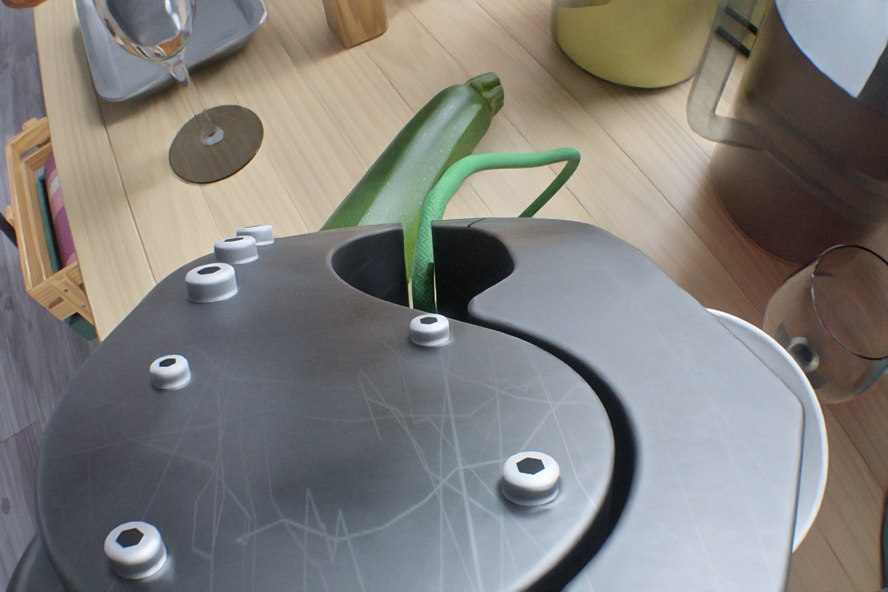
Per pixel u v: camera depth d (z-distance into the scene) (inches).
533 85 14.58
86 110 15.37
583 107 14.22
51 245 36.72
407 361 2.15
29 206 35.43
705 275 12.19
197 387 2.05
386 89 14.76
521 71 14.81
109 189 14.04
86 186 14.16
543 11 15.79
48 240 36.91
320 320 2.53
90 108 15.38
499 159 7.64
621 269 2.85
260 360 2.22
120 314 12.54
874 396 10.79
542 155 8.78
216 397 1.98
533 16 15.71
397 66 15.09
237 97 15.01
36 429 42.54
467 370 2.06
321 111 14.58
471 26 15.62
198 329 2.51
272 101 14.85
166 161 14.27
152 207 13.70
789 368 6.53
